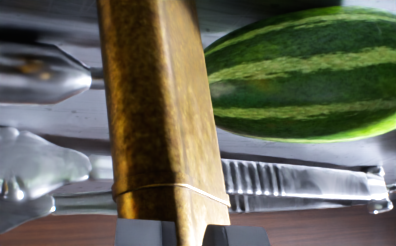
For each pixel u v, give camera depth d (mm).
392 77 137
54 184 203
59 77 143
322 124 143
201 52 109
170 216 79
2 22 138
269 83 138
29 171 197
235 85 141
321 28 138
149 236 58
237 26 158
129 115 83
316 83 136
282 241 410
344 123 143
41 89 142
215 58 144
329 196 308
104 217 346
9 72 137
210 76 144
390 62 136
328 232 435
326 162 324
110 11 89
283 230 413
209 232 63
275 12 154
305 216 429
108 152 246
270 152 286
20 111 190
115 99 85
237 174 264
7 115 192
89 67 153
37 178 199
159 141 82
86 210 269
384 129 149
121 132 83
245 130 149
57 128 210
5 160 193
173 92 88
